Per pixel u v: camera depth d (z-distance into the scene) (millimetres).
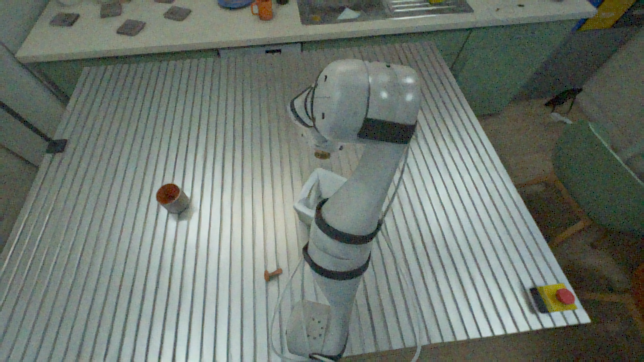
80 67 1433
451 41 1588
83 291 829
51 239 902
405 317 783
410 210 948
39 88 1462
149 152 1082
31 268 851
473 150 1076
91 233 907
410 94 278
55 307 796
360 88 267
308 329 472
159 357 741
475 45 1633
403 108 277
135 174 1035
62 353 740
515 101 2409
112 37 1380
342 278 380
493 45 1650
